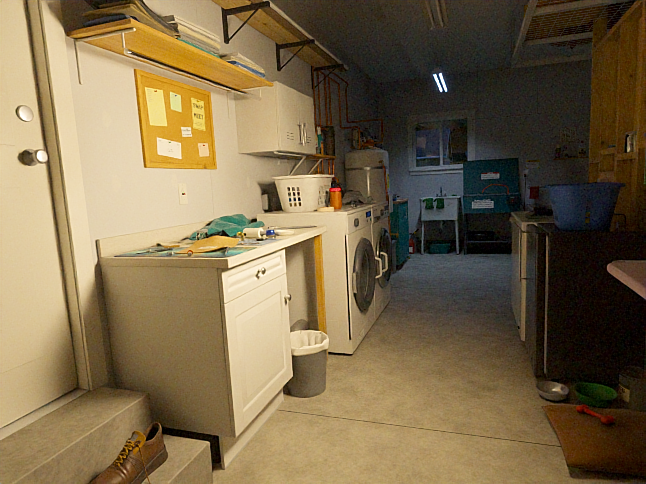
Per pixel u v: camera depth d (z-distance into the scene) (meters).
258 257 1.999
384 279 3.742
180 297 1.792
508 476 1.717
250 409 1.924
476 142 6.873
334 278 2.922
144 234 2.132
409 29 4.707
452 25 4.651
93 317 1.854
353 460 1.865
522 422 2.084
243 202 3.077
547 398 2.249
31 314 1.658
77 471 1.480
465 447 1.914
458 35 4.990
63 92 1.723
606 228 2.328
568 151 6.489
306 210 3.060
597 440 1.747
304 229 2.643
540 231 2.414
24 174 1.639
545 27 3.487
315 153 3.530
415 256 6.706
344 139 5.258
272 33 3.303
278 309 2.200
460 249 7.138
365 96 6.470
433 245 6.832
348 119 5.607
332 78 4.990
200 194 2.599
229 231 2.406
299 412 2.280
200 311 1.770
